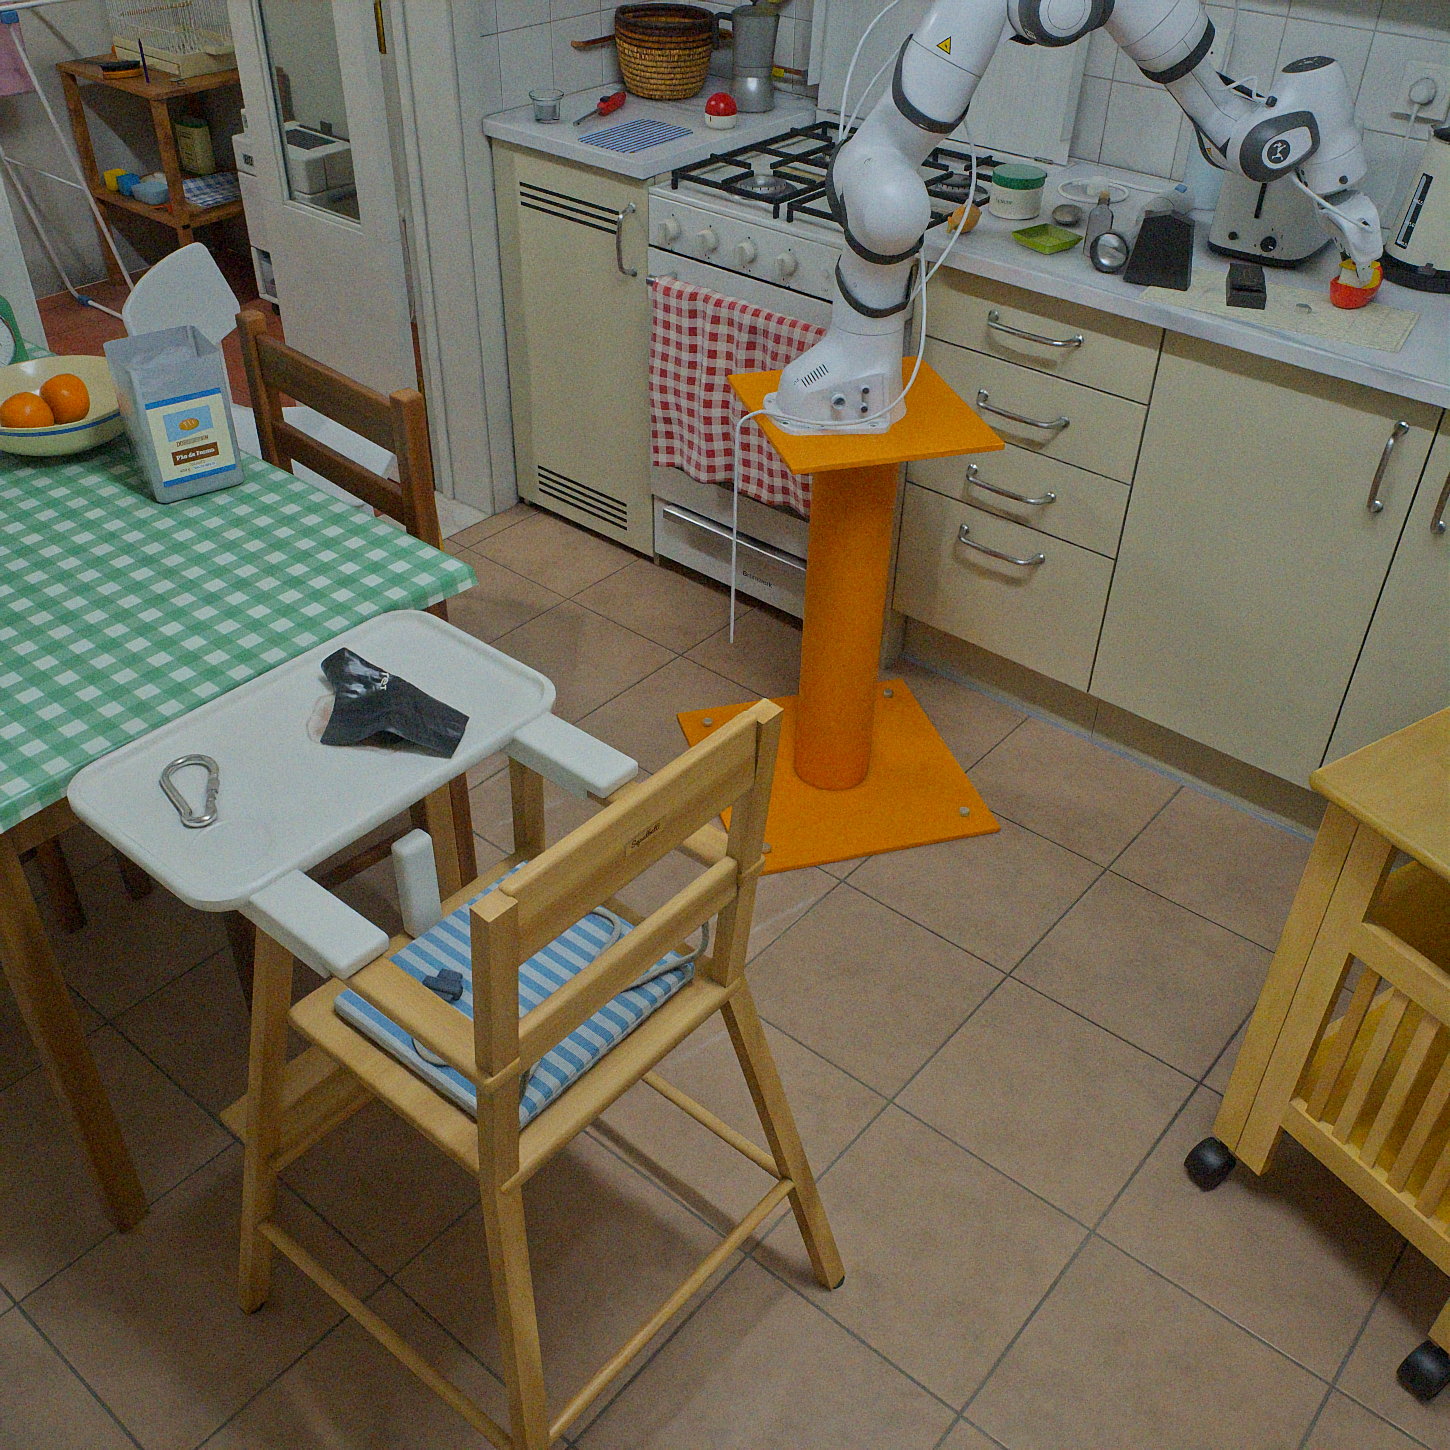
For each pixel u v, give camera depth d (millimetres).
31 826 1553
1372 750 1634
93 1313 1821
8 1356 1774
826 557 2367
